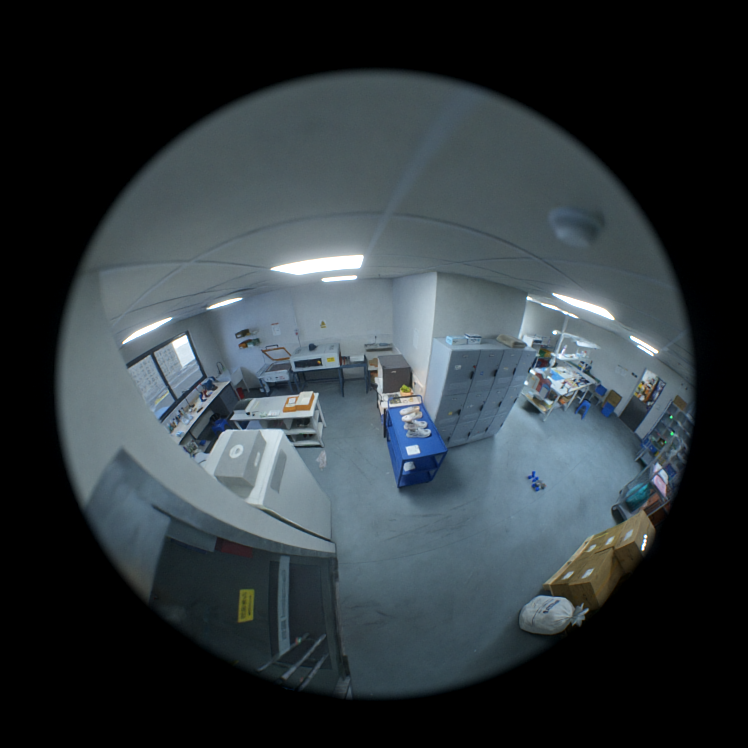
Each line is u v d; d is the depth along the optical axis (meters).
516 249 0.338
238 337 3.029
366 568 1.154
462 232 0.343
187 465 0.247
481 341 1.815
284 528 0.621
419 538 1.435
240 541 0.313
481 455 2.354
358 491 2.025
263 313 3.172
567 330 4.073
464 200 0.173
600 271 0.153
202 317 2.641
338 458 2.495
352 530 1.557
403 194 0.185
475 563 1.032
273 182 0.107
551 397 3.146
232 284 0.849
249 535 0.369
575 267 0.239
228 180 0.063
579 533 0.697
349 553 1.305
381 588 0.946
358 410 3.484
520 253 0.365
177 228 0.086
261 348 3.573
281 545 0.523
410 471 1.793
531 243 0.253
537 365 4.698
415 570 1.103
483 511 1.578
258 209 0.164
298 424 2.479
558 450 2.027
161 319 0.798
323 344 3.739
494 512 1.523
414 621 0.574
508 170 0.061
